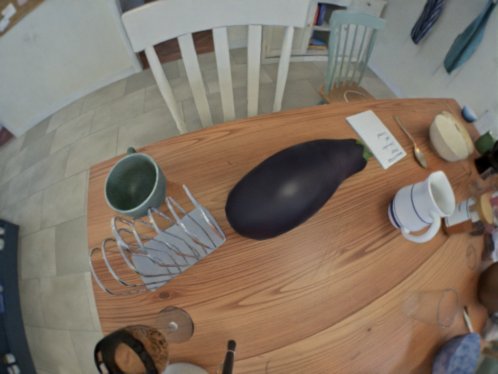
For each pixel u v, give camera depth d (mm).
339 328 228
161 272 261
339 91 900
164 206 308
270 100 1465
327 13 1458
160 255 272
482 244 261
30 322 632
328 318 236
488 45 433
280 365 206
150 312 235
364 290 252
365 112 405
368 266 268
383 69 1667
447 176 346
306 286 259
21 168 1201
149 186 315
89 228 285
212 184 326
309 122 389
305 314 241
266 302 250
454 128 342
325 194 232
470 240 271
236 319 239
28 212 1011
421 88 1292
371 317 231
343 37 1533
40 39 783
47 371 481
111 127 1360
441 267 254
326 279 263
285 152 245
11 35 521
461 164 365
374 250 279
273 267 272
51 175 1166
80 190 1117
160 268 263
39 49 853
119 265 263
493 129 654
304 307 246
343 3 1144
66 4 691
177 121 527
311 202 220
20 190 1093
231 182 328
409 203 242
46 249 909
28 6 447
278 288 259
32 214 1008
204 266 271
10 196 1058
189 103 1446
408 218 245
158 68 379
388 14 1201
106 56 1362
